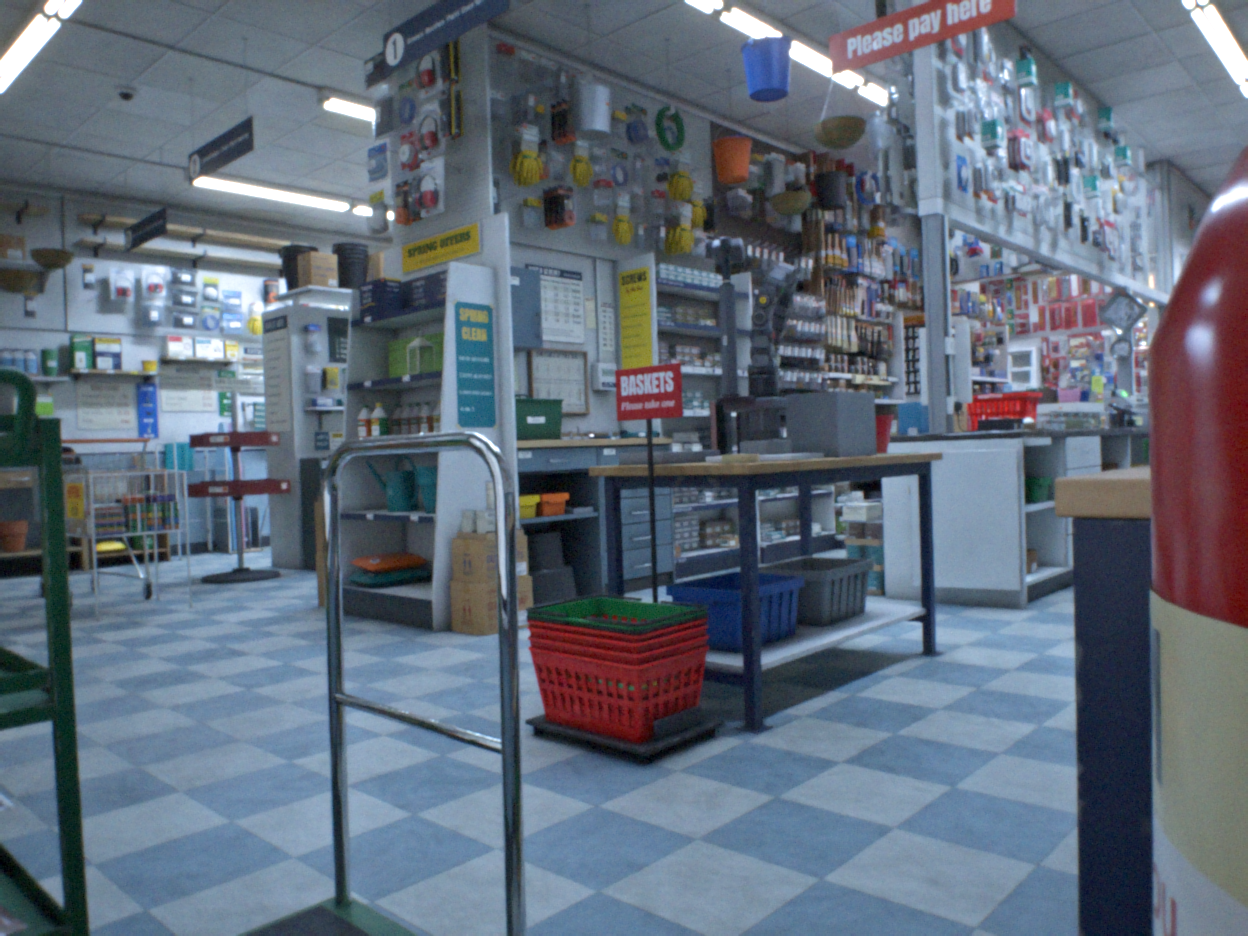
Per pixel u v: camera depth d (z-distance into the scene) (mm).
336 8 4961
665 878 1775
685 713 2564
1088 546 564
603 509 5223
